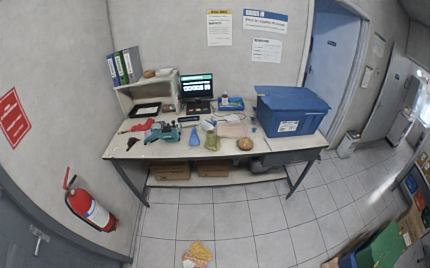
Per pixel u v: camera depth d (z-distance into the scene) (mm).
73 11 421
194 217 1402
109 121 1026
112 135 1066
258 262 1010
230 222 1352
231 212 1438
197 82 1185
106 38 858
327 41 1582
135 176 1420
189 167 1609
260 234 1226
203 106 1270
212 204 1519
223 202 1534
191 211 1455
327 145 898
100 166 873
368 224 933
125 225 1054
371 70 1091
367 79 1181
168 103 1391
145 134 975
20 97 216
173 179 1507
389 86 1071
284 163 996
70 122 595
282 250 1062
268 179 1500
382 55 927
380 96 1211
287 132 949
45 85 374
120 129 1110
